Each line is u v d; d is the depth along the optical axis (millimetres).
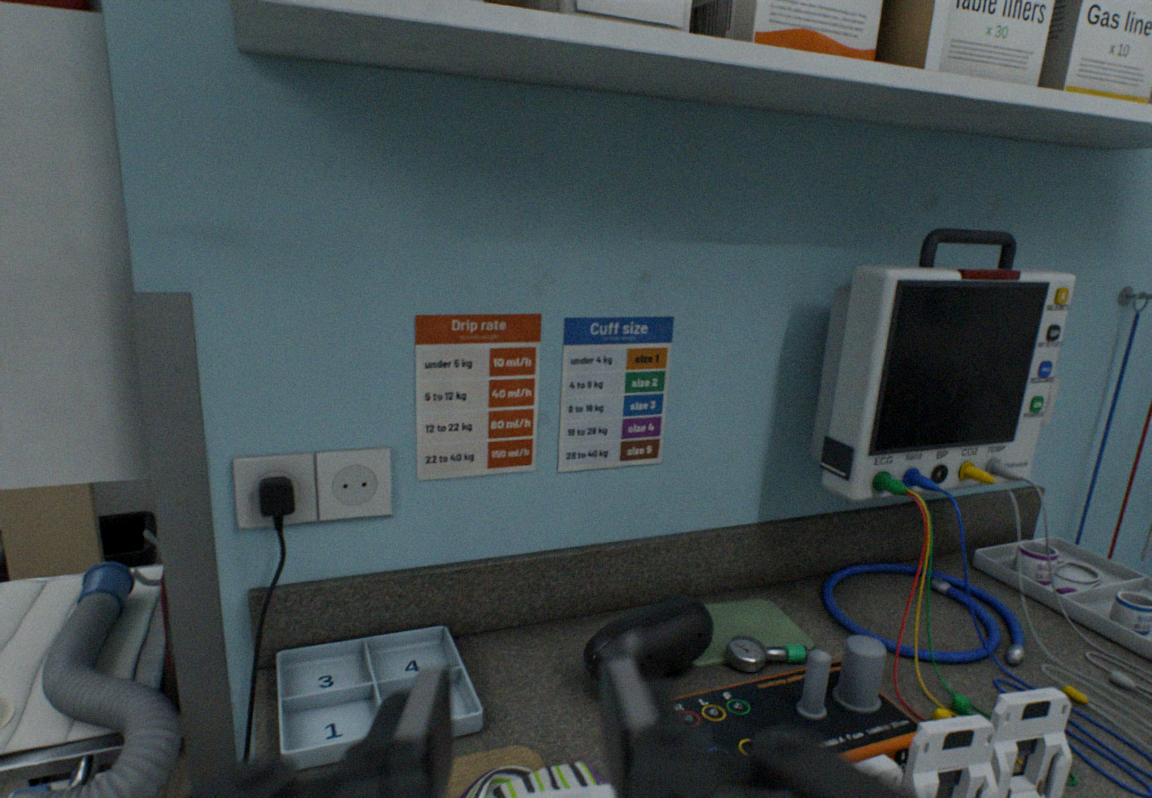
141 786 789
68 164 742
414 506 914
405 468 896
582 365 942
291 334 805
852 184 1019
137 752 807
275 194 761
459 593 951
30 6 697
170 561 822
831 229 1027
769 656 936
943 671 948
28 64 709
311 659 891
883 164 1029
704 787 103
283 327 800
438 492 921
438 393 882
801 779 114
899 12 749
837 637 1013
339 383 839
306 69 740
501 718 821
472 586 955
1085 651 1008
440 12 553
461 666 867
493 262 865
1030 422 1047
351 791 103
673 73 711
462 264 853
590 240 902
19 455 798
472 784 711
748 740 738
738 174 951
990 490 1308
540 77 774
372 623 917
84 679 917
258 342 795
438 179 816
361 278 816
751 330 1025
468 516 945
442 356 871
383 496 883
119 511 2310
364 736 745
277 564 871
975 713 869
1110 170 1196
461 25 561
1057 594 1102
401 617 930
